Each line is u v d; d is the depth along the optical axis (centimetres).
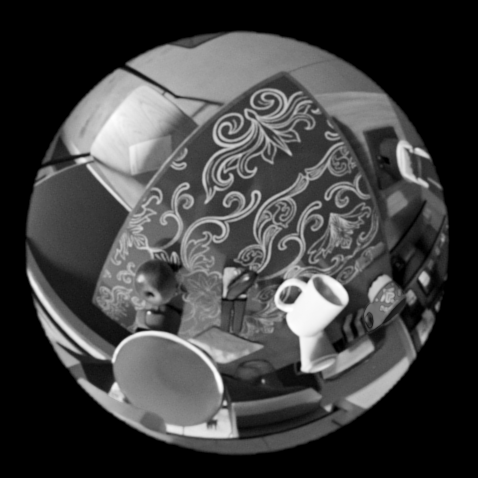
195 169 20.6
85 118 54.3
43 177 59.9
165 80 56.6
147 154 43.0
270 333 38.9
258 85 15.0
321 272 29.3
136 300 32.2
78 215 52.3
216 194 22.3
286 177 21.3
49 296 23.0
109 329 40.5
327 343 31.5
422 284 65.2
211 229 24.7
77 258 43.8
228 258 27.2
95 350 27.4
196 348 9.4
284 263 28.0
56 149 47.4
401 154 16.5
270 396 5.5
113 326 42.7
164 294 22.6
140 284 21.4
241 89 65.1
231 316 34.2
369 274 31.3
